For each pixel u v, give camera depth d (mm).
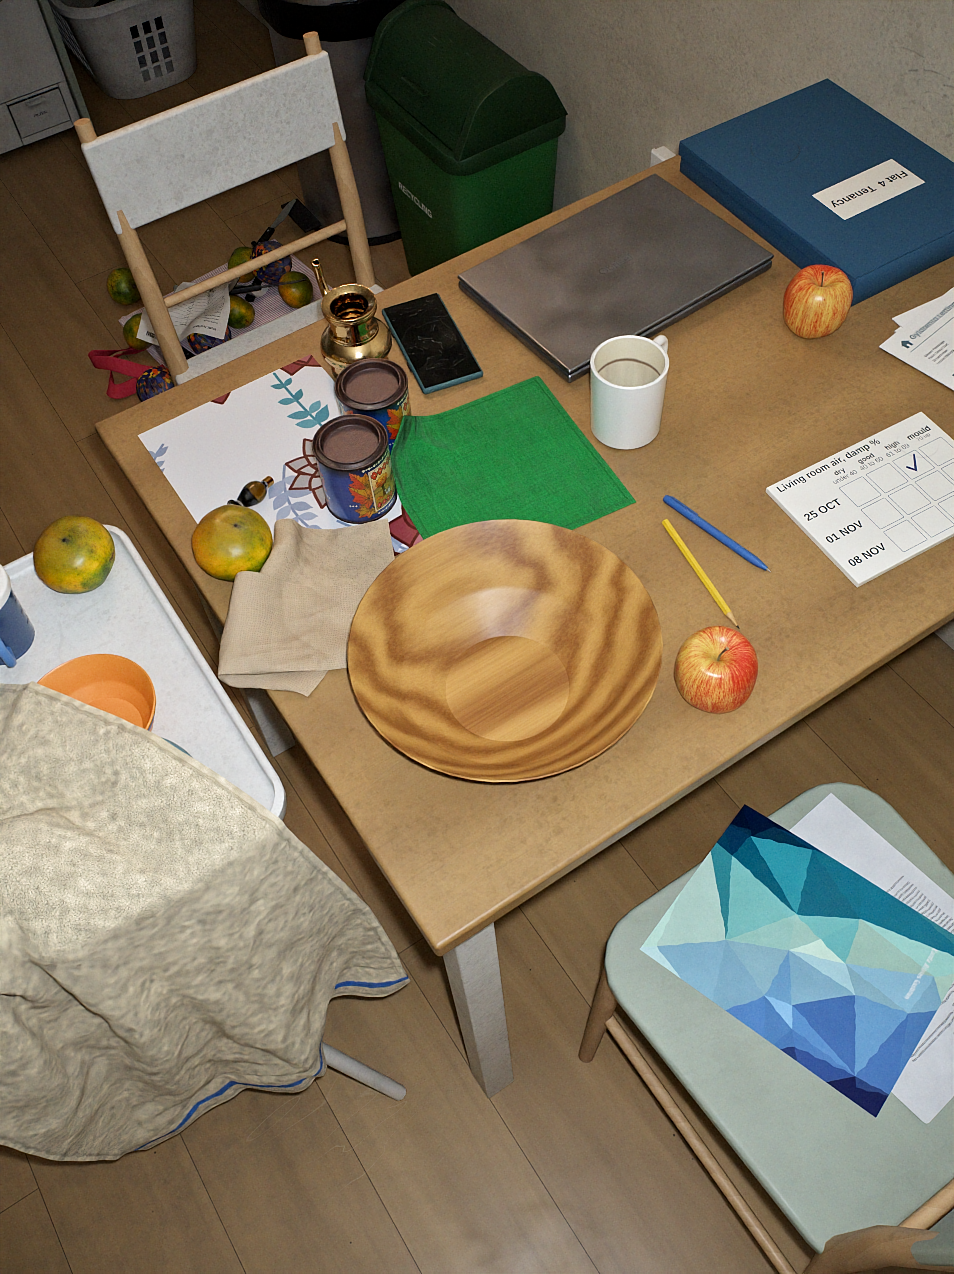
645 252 1396
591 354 1300
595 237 1417
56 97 2870
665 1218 1484
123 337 2505
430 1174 1527
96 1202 1528
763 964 1210
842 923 1231
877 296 1366
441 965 1686
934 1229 841
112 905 943
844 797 1315
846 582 1133
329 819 1828
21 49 2749
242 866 992
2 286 2625
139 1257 1489
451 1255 1472
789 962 1210
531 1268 1460
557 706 1062
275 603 1129
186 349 2436
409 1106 1577
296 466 1256
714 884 1263
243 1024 1193
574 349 1306
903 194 1400
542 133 2119
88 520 1131
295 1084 1349
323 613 1138
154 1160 1554
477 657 1097
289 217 2717
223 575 1132
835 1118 1123
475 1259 1468
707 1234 1471
